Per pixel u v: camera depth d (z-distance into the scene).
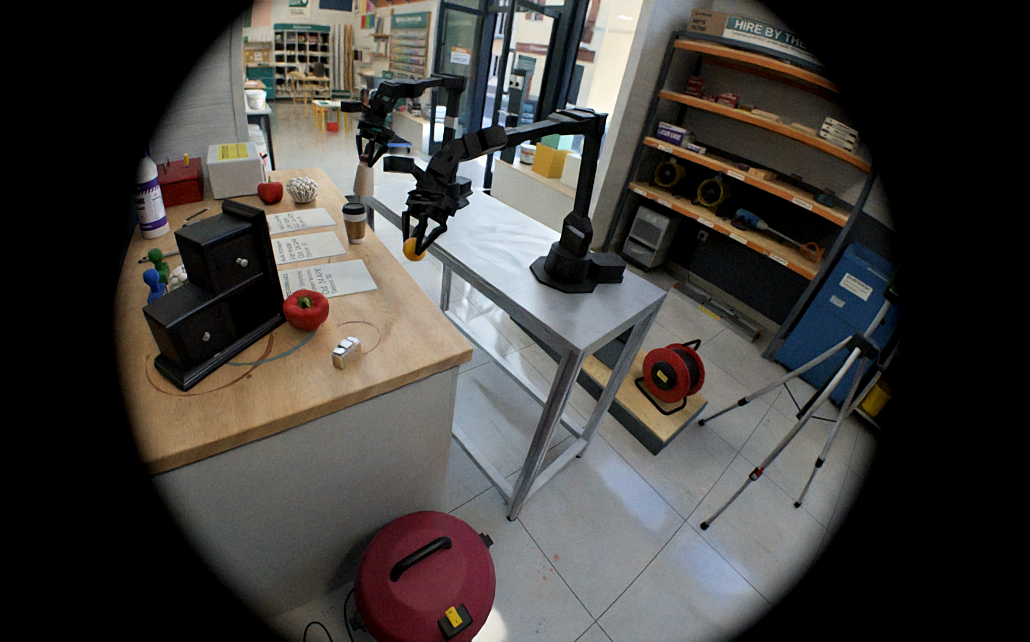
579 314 0.886
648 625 1.045
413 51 6.394
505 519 1.295
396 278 0.876
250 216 0.548
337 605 0.959
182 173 1.004
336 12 8.408
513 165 3.972
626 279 1.095
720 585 1.172
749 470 1.643
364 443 0.685
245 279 0.577
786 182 2.506
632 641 0.999
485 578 0.760
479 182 4.775
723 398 2.059
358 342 0.632
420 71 6.370
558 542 1.254
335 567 0.909
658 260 3.281
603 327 0.857
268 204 1.106
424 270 2.658
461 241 1.110
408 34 6.403
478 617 0.702
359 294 0.796
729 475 1.605
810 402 1.233
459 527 0.840
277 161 4.250
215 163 1.017
